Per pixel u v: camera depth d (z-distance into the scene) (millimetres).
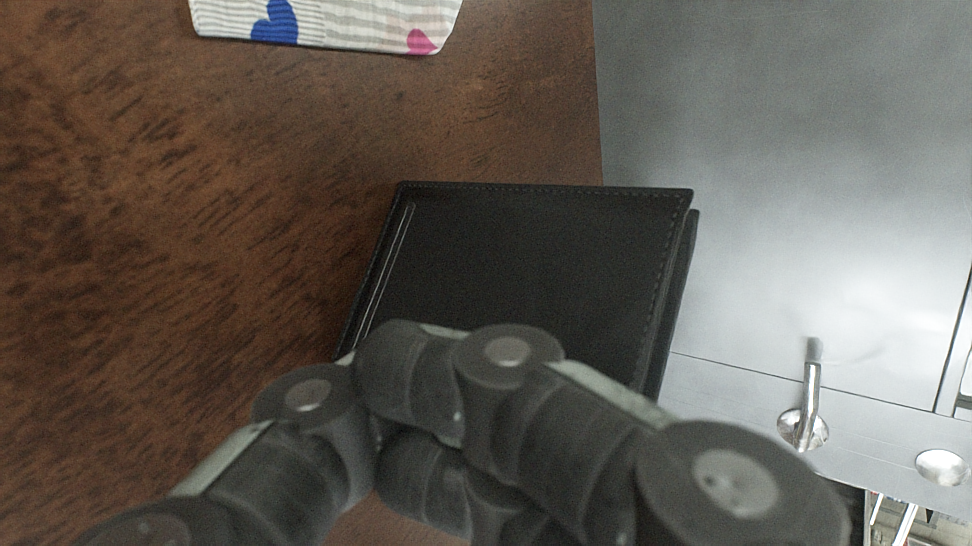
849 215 553
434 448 106
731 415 688
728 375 678
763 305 630
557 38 311
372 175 202
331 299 194
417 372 88
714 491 55
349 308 203
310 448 88
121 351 137
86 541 67
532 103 297
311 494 83
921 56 487
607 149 713
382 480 106
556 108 323
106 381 135
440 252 181
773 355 636
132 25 128
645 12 638
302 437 88
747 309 643
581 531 66
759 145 592
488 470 86
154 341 144
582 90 351
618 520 60
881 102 514
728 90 599
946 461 546
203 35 141
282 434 88
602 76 693
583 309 141
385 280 191
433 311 172
